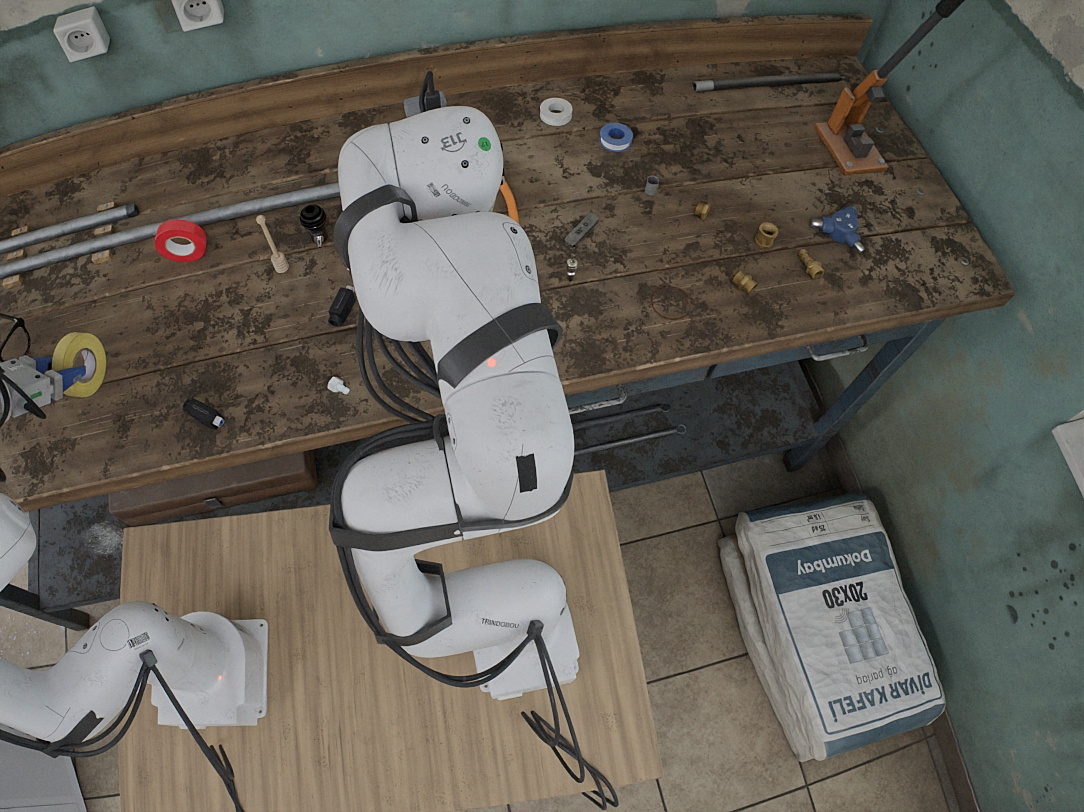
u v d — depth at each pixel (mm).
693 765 1485
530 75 1149
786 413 1619
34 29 832
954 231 1066
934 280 1018
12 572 501
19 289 958
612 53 1144
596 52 1135
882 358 1293
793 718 1376
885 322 995
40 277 968
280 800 805
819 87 1202
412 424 518
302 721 849
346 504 497
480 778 829
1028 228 1014
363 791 816
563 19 1092
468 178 484
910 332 1155
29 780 1215
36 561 1403
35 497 823
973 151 1089
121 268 977
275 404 889
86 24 826
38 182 1040
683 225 1038
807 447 1662
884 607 1403
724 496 1760
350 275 974
